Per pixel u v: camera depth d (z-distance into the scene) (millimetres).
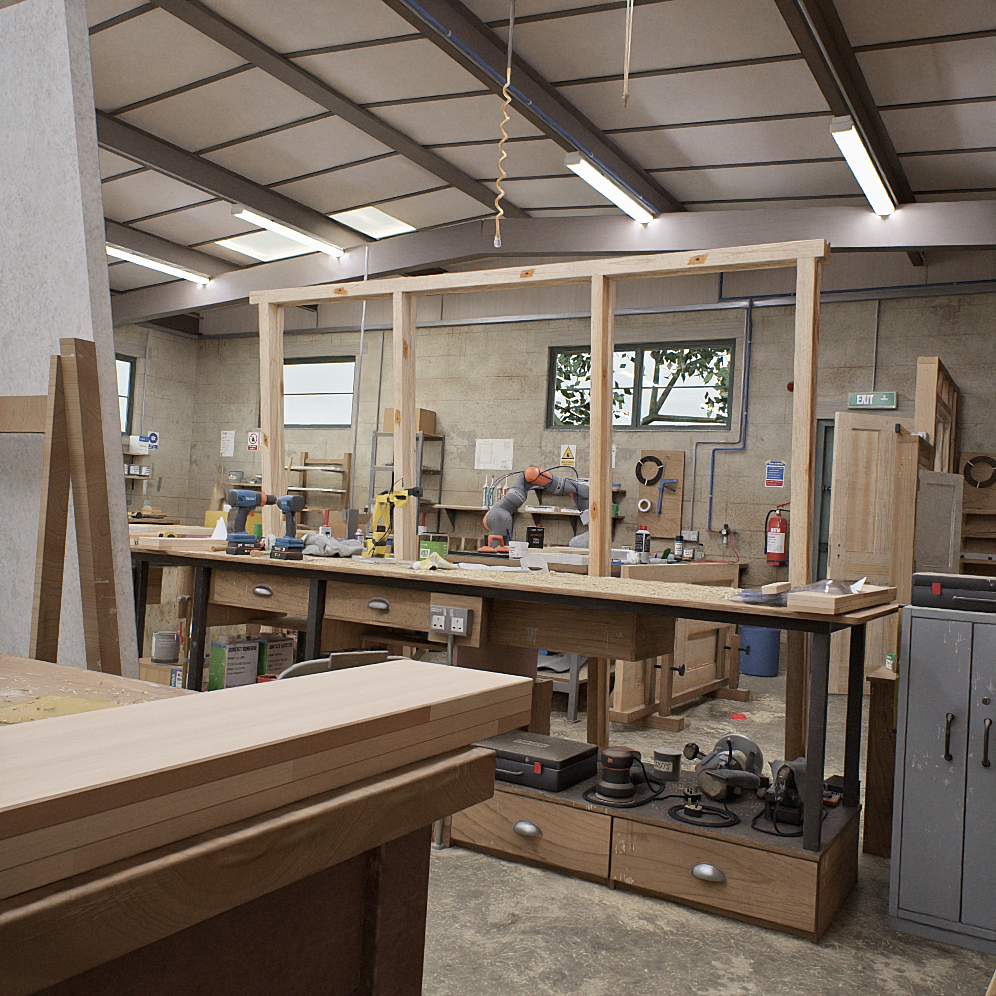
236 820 588
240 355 11166
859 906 2886
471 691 834
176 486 11342
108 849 507
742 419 8179
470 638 3159
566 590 2940
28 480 1969
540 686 3627
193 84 5975
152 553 3968
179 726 640
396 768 735
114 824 510
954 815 2658
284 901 668
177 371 11288
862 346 7724
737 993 2290
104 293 1834
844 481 6866
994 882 2603
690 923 2680
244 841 564
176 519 11362
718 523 8237
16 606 2043
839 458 6860
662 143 6237
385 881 745
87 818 495
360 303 10317
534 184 7401
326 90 5954
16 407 1852
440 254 7918
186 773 551
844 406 7765
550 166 6946
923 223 6079
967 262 7375
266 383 4582
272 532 4631
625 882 2853
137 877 499
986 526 7170
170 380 11206
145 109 6326
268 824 588
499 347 9420
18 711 851
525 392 9248
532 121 5563
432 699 787
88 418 1807
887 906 2901
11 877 460
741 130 5870
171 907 519
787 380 8007
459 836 3145
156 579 4250
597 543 3761
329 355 10492
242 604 3764
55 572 1811
